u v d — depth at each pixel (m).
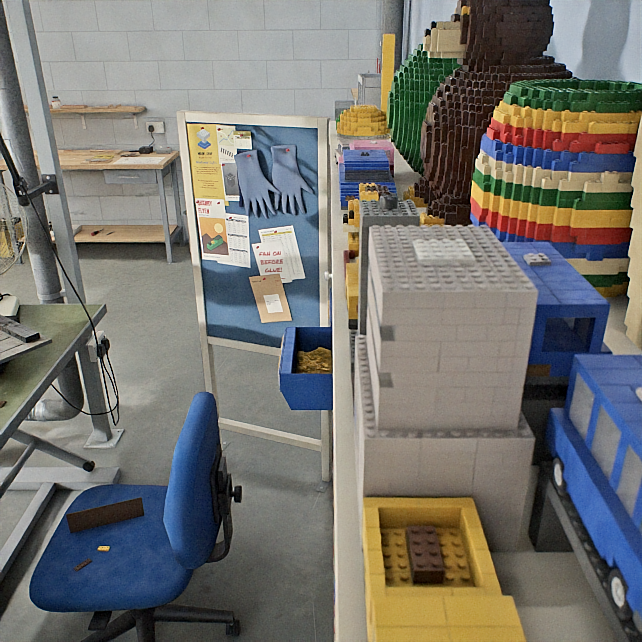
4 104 2.336
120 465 2.879
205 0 4.935
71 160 5.069
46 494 2.641
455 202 0.940
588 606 0.349
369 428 0.357
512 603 0.279
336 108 3.363
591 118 0.646
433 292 0.318
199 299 2.597
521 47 0.869
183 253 5.548
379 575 0.310
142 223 5.732
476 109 0.874
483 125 0.868
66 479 2.724
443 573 0.321
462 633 0.266
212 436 1.717
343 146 1.388
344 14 4.973
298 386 1.304
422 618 0.272
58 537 1.860
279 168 2.213
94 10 4.969
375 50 5.087
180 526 1.568
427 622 0.271
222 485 1.751
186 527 1.573
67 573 1.736
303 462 2.890
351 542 0.393
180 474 1.551
